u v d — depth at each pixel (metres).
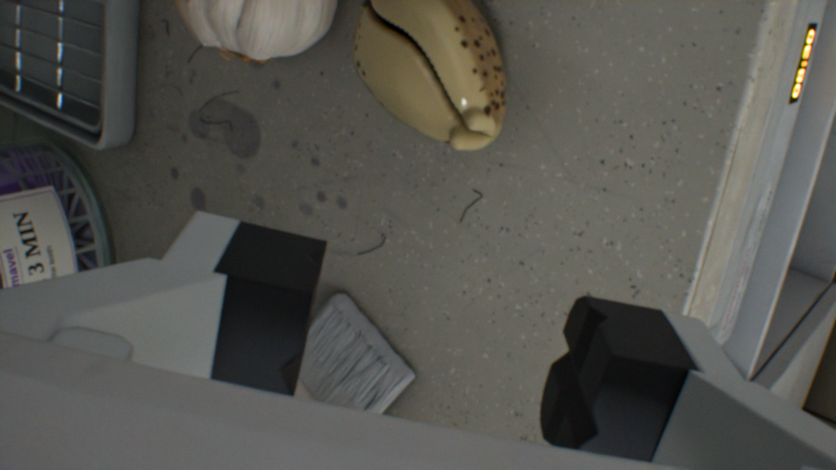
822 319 0.877
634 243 0.287
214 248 0.082
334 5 0.319
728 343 0.714
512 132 0.306
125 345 0.059
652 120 0.273
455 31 0.272
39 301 0.062
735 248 0.590
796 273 0.989
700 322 0.095
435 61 0.274
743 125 0.258
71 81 0.469
